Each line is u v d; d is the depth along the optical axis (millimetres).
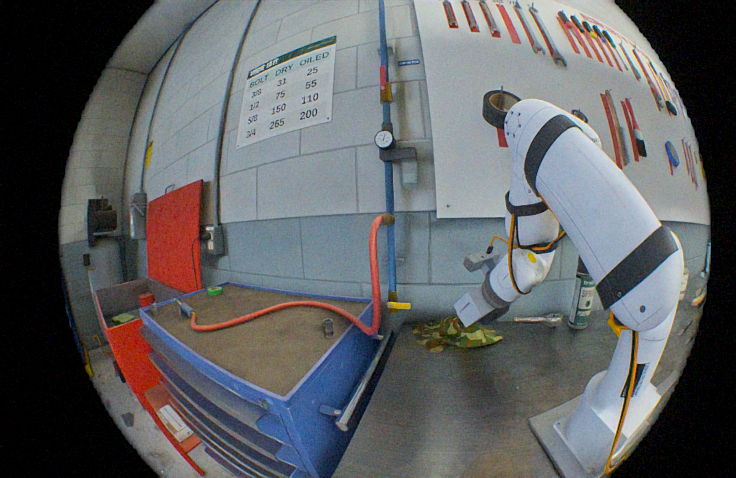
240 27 765
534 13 419
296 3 669
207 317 485
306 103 685
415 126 612
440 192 596
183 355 313
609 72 381
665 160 337
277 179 734
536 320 506
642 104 344
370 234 443
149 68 1142
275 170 734
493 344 479
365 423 275
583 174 127
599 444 84
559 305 547
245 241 794
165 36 847
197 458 479
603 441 81
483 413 269
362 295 692
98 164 887
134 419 377
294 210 725
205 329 403
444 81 560
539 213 302
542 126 161
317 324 519
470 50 526
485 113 497
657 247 68
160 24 596
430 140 606
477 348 474
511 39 483
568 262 534
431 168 613
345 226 686
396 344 532
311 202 708
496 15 477
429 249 634
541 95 490
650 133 355
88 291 755
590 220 124
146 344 449
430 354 475
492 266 437
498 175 554
